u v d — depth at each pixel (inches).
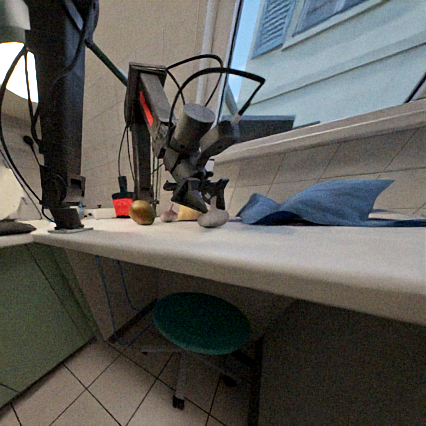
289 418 14.44
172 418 22.79
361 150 14.35
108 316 29.90
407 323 8.97
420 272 3.63
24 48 7.30
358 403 9.52
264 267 4.92
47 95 8.19
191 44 16.56
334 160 15.49
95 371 30.01
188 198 11.95
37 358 23.93
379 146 13.75
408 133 12.73
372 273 3.78
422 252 4.87
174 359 31.57
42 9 6.46
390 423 7.75
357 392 9.86
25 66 7.68
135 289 34.38
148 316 44.46
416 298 3.42
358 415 9.23
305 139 15.16
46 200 11.81
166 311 22.04
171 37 17.09
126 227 15.51
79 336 29.80
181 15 15.90
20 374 22.60
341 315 14.05
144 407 24.20
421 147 12.74
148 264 8.01
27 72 7.83
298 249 5.79
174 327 19.12
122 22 18.79
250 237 8.21
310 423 12.08
